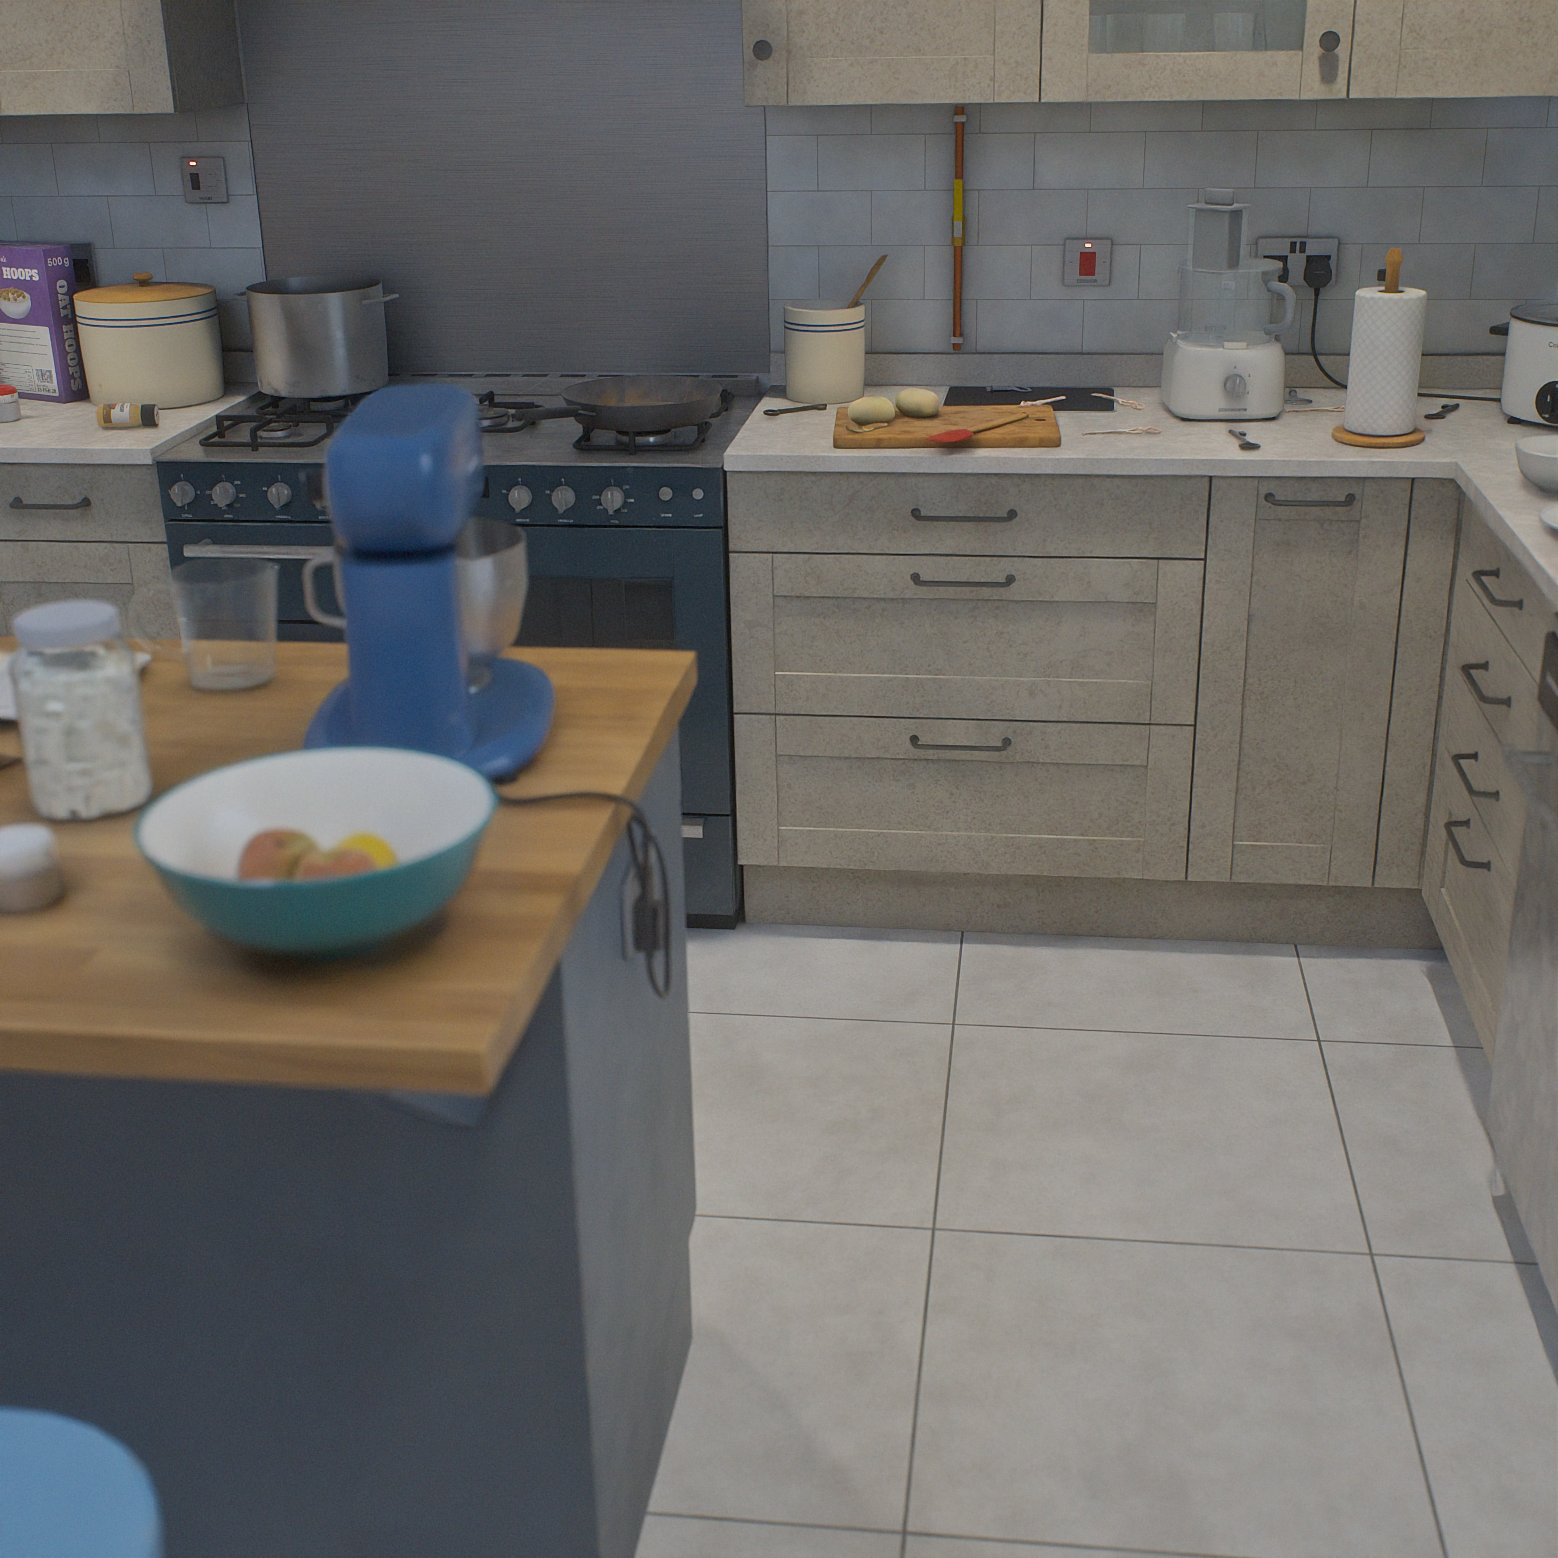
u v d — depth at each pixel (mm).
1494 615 2988
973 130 3697
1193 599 3361
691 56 3715
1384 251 3683
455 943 1658
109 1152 1957
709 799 3586
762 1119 3121
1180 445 3340
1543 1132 2546
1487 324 3707
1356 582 3315
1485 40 3244
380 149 3850
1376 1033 3335
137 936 1682
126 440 3537
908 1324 2640
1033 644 3432
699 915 3741
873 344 3863
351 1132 1912
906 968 3586
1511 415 3442
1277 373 3474
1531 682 2754
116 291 3766
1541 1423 2438
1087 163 3692
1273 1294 2685
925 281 3807
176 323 3743
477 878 1778
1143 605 3382
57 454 3503
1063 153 3691
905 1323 2642
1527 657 2780
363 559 1924
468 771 1719
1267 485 3275
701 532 3406
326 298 3668
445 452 1882
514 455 3444
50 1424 1504
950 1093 3182
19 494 3562
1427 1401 2479
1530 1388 2498
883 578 3416
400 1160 1917
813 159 3752
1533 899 2631
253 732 2137
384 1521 2085
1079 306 3788
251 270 3966
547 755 2057
